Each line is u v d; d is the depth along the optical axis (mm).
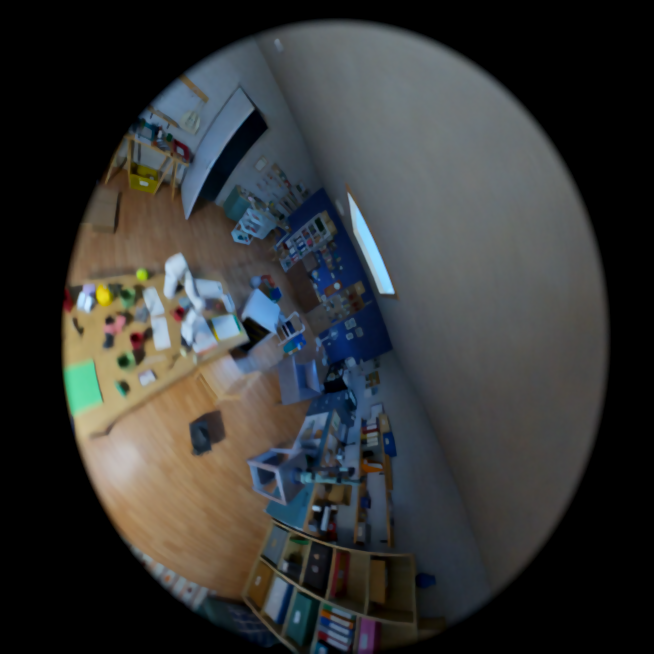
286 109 900
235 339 1147
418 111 128
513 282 167
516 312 179
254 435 1493
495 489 255
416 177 321
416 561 429
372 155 455
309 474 1028
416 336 1269
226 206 1926
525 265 121
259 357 2124
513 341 206
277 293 2943
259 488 1067
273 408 1998
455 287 429
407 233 625
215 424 1093
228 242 2047
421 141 197
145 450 369
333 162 1058
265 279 2828
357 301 3895
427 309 795
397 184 449
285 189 2621
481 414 412
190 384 986
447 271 442
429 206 354
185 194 991
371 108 224
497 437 293
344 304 4243
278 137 1326
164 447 528
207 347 843
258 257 2929
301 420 2486
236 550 518
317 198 3333
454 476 834
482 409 403
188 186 938
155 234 714
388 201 621
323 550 659
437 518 649
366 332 4373
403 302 1309
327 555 611
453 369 652
